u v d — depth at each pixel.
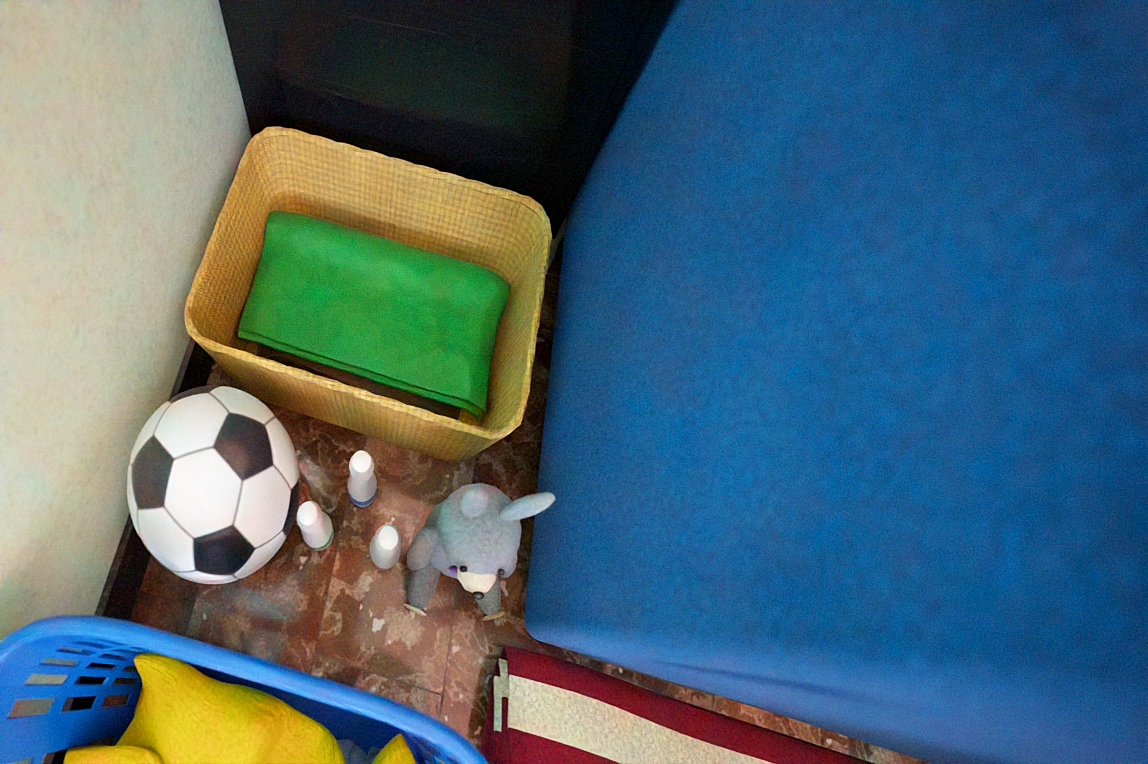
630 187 0.451
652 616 0.298
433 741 0.337
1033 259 0.140
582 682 0.532
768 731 0.553
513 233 0.620
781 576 0.209
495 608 0.568
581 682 0.532
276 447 0.482
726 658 0.240
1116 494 0.116
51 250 0.374
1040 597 0.126
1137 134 0.127
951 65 0.174
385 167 0.599
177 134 0.512
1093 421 0.122
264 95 0.606
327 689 0.344
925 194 0.174
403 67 0.529
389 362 0.589
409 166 0.586
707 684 0.368
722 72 0.326
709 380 0.278
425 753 0.513
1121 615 0.112
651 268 0.377
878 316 0.183
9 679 0.367
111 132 0.414
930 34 0.184
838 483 0.186
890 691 0.167
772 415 0.226
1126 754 0.135
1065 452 0.125
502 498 0.446
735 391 0.254
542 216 0.569
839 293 0.202
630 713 0.522
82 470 0.461
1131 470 0.114
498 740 0.501
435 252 0.687
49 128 0.351
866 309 0.188
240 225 0.604
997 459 0.139
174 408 0.453
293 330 0.599
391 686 0.575
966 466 0.146
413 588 0.571
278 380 0.548
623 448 0.369
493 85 0.519
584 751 0.486
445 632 0.594
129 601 0.579
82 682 0.512
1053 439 0.128
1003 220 0.148
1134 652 0.109
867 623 0.169
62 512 0.444
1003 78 0.157
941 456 0.153
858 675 0.174
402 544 0.624
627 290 0.415
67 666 0.420
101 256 0.431
